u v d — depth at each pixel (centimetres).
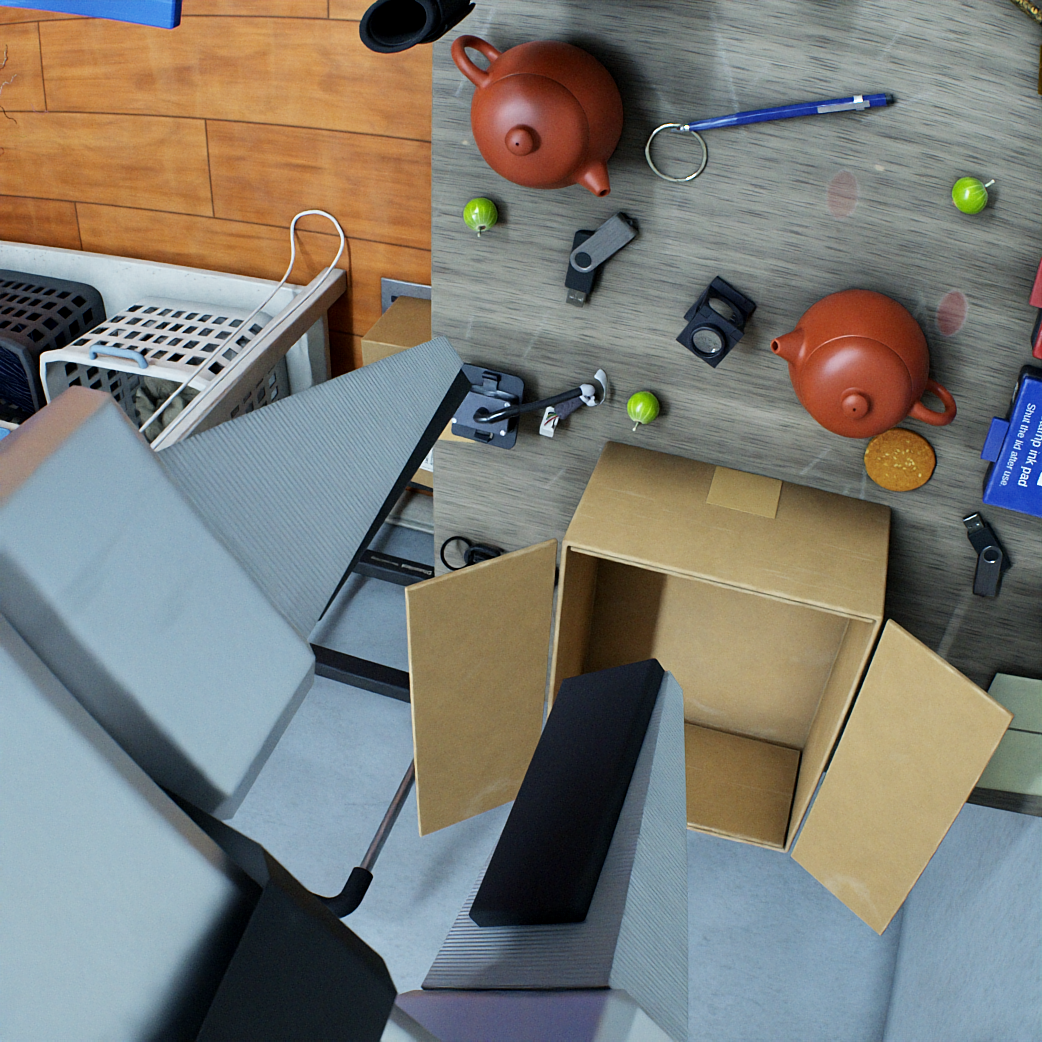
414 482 183.3
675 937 7.7
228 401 151.9
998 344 61.8
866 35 53.2
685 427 73.4
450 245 70.4
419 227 171.5
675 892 8.0
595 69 56.6
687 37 56.8
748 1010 128.9
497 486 82.0
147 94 170.2
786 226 62.1
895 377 58.4
